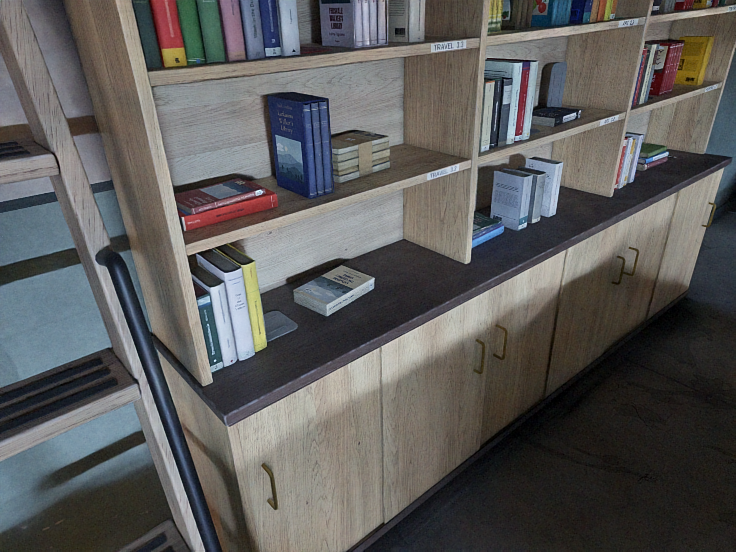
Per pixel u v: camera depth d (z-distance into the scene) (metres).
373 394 1.475
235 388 1.194
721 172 2.692
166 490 0.691
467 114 1.513
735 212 4.300
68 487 1.408
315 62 1.111
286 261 1.601
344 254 1.747
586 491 1.968
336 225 1.682
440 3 1.464
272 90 1.383
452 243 1.724
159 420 0.630
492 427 2.033
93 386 0.597
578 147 2.249
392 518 1.747
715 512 1.885
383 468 1.622
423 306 1.485
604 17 1.791
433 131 1.631
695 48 2.469
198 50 0.985
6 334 1.187
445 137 1.602
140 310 0.556
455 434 1.839
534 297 1.897
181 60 0.966
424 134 1.663
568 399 2.405
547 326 2.046
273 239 1.543
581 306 2.162
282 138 1.289
